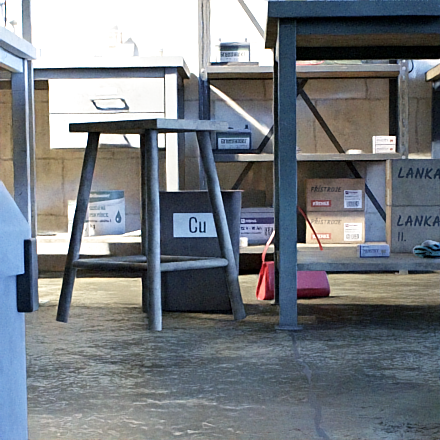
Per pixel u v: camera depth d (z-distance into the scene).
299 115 5.718
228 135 5.435
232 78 5.660
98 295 4.487
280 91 3.319
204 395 2.344
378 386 2.429
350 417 2.111
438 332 3.291
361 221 5.556
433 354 2.872
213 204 3.549
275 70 4.002
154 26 5.685
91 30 5.691
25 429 1.264
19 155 4.091
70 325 3.535
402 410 2.171
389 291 4.542
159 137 5.117
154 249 3.347
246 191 5.757
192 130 3.486
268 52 5.690
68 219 5.273
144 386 2.455
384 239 5.772
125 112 5.110
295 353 2.902
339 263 3.411
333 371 2.627
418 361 2.762
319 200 5.547
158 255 3.351
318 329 3.383
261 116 5.721
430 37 3.764
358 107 5.711
